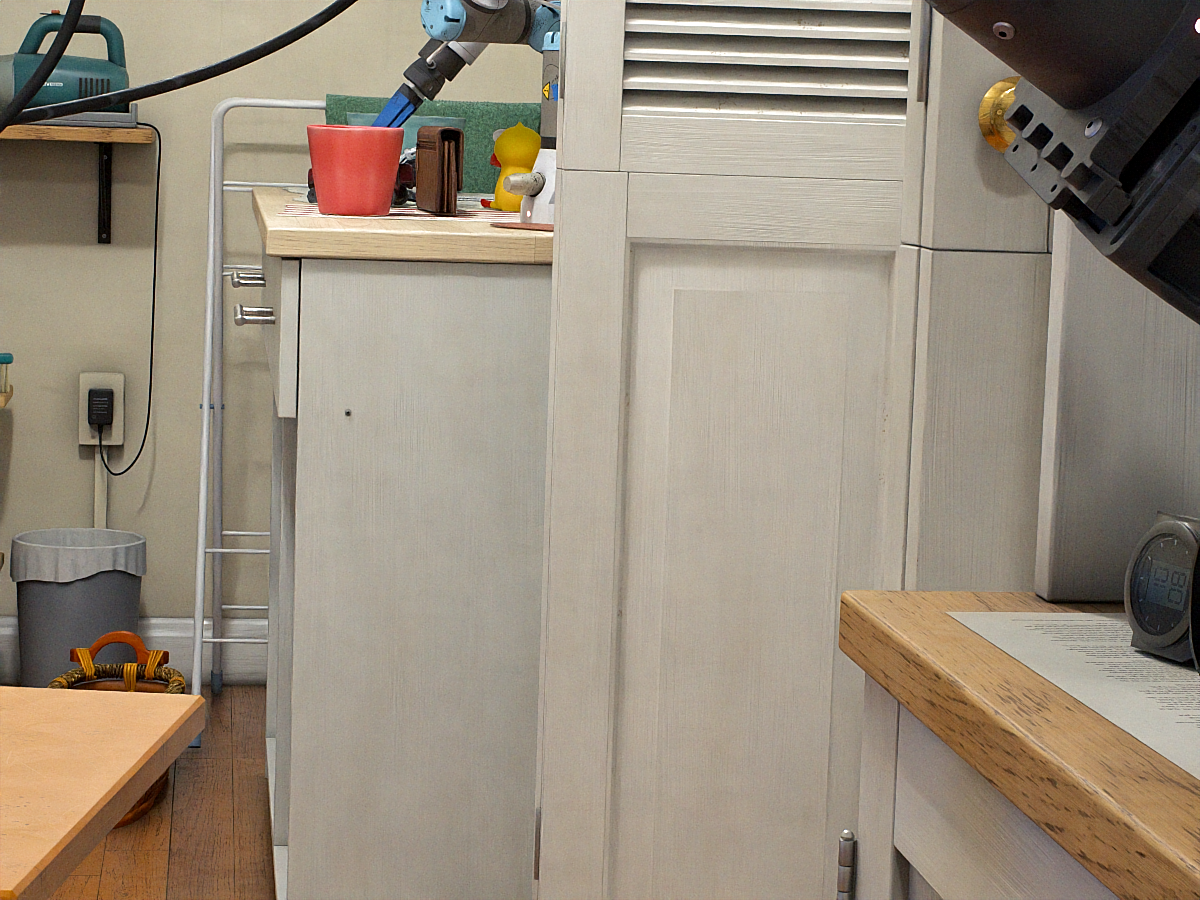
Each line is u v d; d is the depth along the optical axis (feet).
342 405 9.462
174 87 2.849
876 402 8.809
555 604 8.807
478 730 9.655
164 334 15.558
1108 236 2.480
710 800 8.910
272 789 12.606
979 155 4.161
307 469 9.473
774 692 8.880
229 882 11.822
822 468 8.803
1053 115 2.577
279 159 15.522
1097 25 2.458
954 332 4.190
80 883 11.735
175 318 15.555
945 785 3.165
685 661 8.854
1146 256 2.458
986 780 2.999
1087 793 2.556
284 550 11.510
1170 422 3.510
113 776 2.663
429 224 9.930
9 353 14.950
